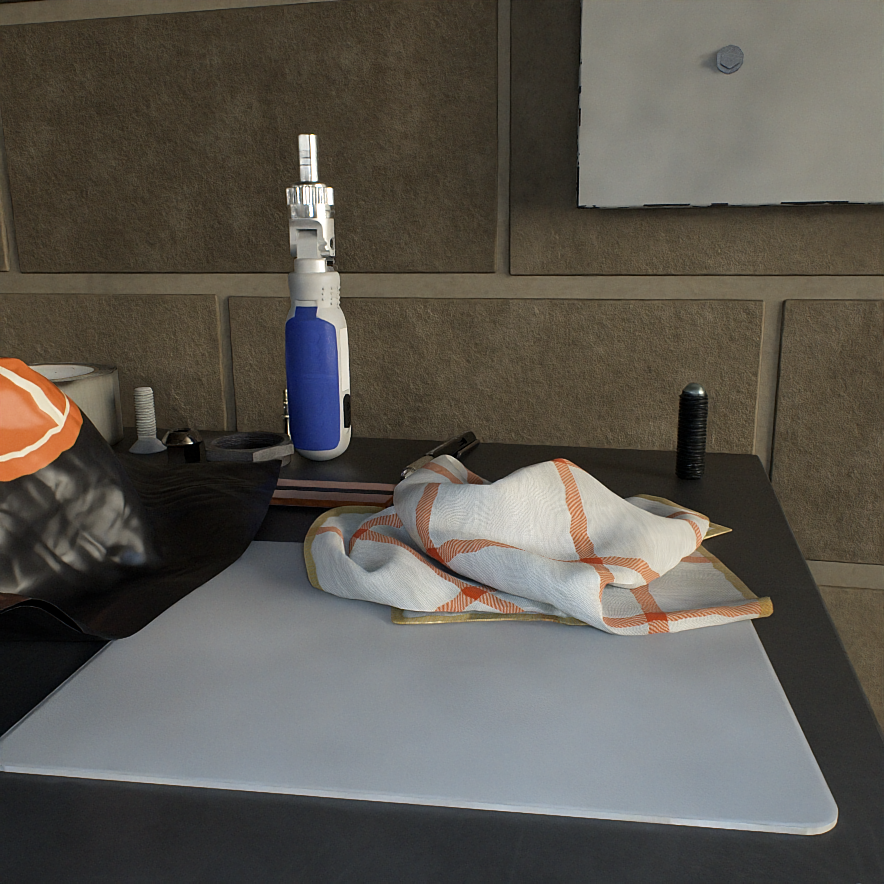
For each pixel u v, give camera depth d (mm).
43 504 330
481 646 287
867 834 198
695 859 190
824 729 240
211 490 415
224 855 193
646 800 208
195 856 193
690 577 337
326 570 326
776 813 202
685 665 273
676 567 346
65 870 189
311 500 434
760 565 360
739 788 212
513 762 223
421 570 313
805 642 291
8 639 290
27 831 202
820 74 514
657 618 293
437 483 343
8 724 246
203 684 264
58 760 226
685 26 525
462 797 209
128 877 187
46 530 330
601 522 342
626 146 548
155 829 202
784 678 268
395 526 359
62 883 185
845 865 188
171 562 361
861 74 510
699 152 539
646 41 532
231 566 359
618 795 210
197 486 423
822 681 266
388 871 188
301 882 185
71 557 337
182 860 192
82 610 312
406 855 193
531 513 333
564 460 368
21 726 242
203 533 383
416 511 338
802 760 223
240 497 410
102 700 255
